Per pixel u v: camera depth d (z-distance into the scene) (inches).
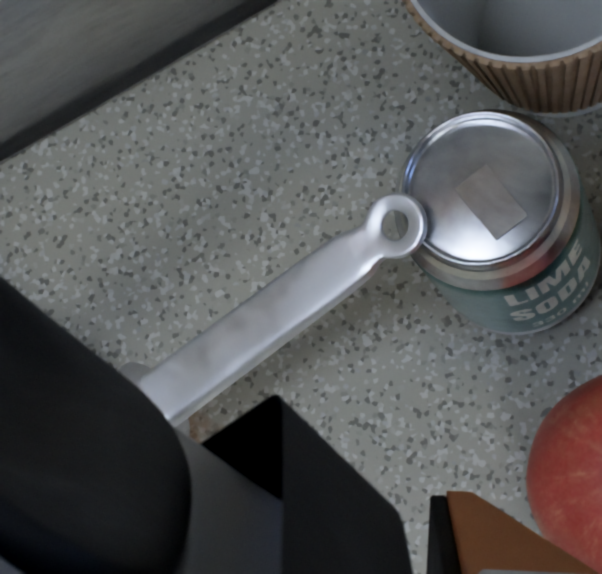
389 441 28.50
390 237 29.19
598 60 25.08
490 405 28.24
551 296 25.99
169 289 29.89
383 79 29.78
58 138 30.93
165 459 3.12
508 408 28.17
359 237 24.54
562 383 28.05
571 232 24.51
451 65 29.55
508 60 24.75
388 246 24.37
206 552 3.04
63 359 3.26
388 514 3.26
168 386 25.83
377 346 28.86
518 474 27.92
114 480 2.89
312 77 30.08
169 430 3.28
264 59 30.35
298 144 29.89
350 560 2.81
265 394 29.13
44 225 30.66
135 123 30.66
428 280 28.89
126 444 3.07
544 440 25.57
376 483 28.41
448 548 7.97
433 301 28.80
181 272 29.91
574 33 29.04
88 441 2.99
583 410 25.19
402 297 28.93
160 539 2.79
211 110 30.38
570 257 25.13
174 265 29.96
